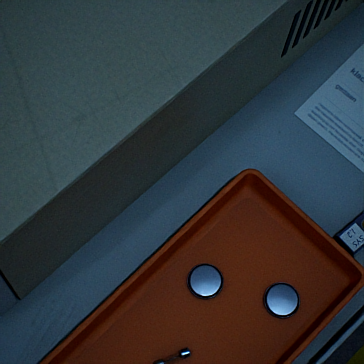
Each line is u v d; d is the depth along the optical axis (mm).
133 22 379
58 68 369
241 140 480
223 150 477
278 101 490
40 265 410
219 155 476
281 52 450
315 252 454
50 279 445
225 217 459
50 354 410
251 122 484
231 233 456
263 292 445
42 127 358
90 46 373
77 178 352
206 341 435
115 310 435
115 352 430
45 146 355
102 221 435
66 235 404
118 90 366
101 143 357
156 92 367
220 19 382
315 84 495
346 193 472
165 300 441
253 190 463
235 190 457
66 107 362
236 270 449
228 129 482
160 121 380
